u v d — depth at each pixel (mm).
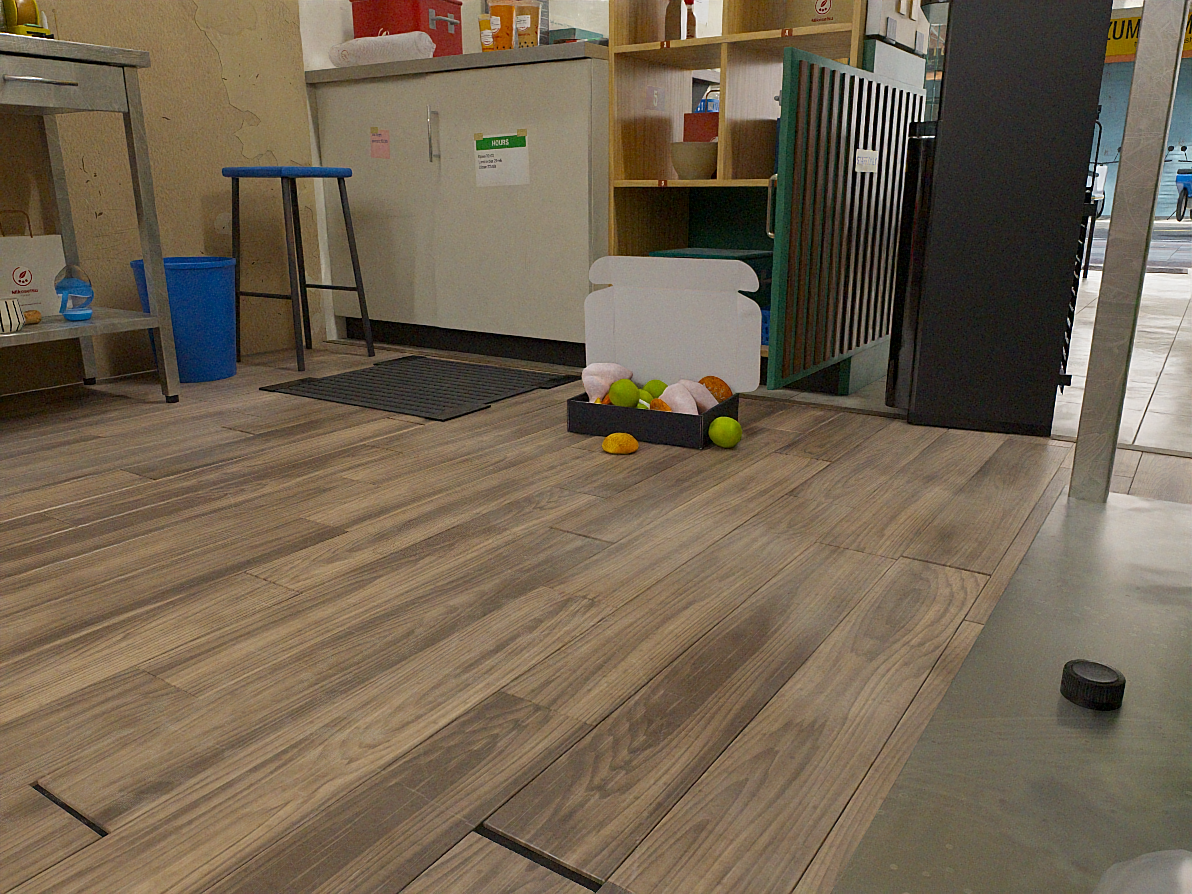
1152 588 793
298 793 838
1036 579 812
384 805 822
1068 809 511
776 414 2247
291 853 763
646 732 932
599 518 1538
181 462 1855
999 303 1994
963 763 552
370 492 1670
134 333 2733
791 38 2301
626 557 1374
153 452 1926
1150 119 903
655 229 2883
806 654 1088
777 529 1488
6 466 1829
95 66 2065
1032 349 1991
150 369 2792
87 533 1472
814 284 2026
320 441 2009
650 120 2759
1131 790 527
